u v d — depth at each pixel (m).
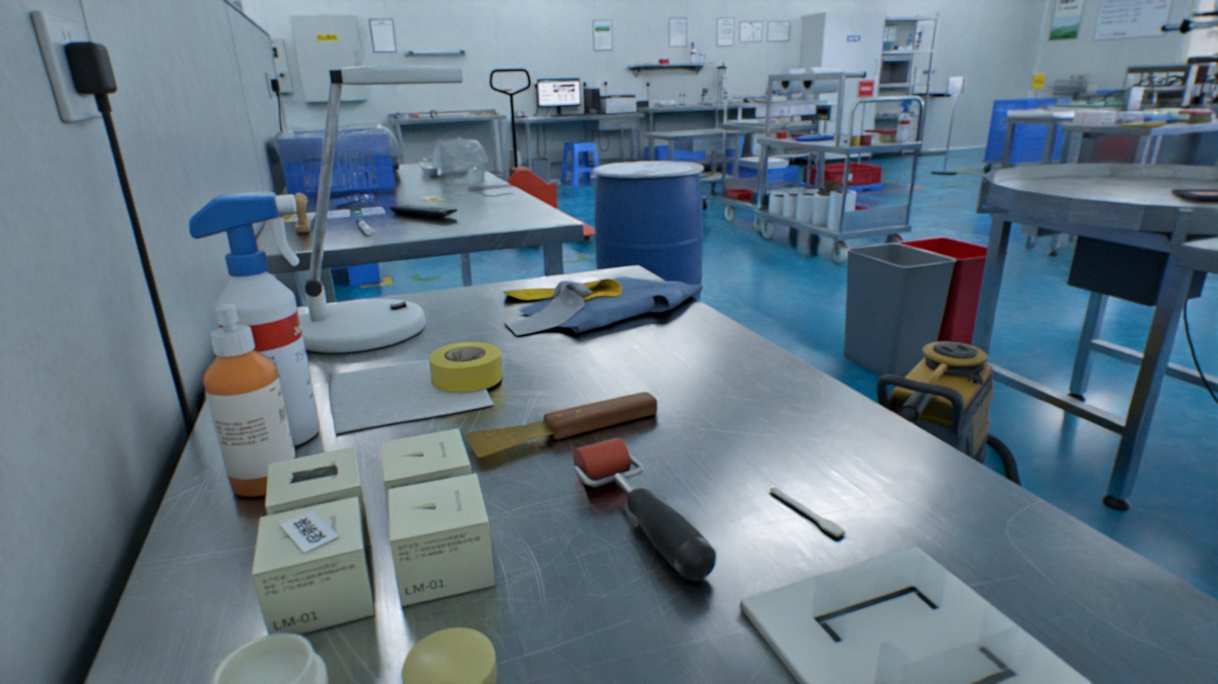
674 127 8.602
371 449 0.645
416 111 7.535
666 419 0.683
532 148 8.090
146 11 0.896
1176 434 2.166
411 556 0.437
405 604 0.447
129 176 0.722
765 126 4.871
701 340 0.886
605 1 7.835
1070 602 0.432
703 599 0.445
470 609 0.443
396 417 0.700
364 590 0.433
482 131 7.837
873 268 2.573
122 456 0.587
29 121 0.511
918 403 1.603
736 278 4.009
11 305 0.445
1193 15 4.854
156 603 0.458
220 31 1.487
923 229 5.089
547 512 0.541
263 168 1.861
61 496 0.471
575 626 0.427
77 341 0.534
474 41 7.506
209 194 1.110
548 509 0.545
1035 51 10.118
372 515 0.545
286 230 1.576
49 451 0.464
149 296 0.726
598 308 0.960
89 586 0.491
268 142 2.081
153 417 0.680
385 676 0.395
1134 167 2.177
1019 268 4.017
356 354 0.878
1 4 0.496
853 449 0.617
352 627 0.432
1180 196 1.829
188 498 0.576
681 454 0.618
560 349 0.871
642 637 0.416
